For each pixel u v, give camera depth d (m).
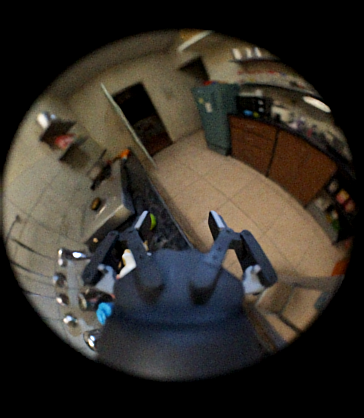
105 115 1.347
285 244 0.701
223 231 0.089
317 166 0.355
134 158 0.897
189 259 0.065
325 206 0.439
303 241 0.588
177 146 2.524
